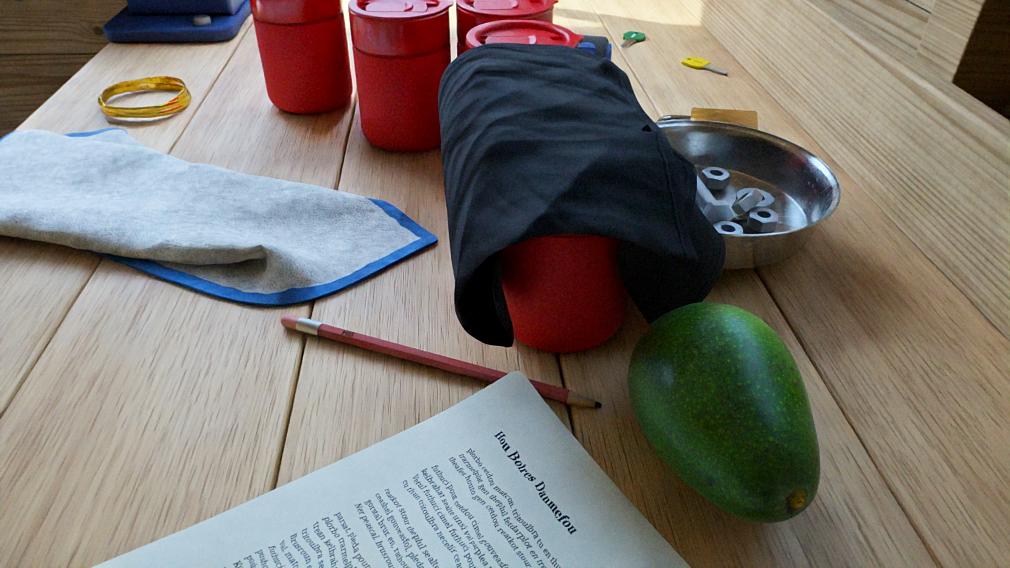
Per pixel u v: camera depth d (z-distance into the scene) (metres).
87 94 0.625
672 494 0.302
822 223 0.479
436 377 0.355
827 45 0.553
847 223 0.479
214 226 0.439
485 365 0.362
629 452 0.319
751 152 0.500
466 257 0.300
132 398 0.339
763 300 0.410
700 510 0.296
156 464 0.309
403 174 0.521
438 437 0.323
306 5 0.543
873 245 0.459
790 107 0.615
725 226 0.435
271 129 0.577
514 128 0.329
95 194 0.471
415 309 0.397
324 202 0.464
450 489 0.301
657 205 0.303
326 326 0.373
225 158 0.535
